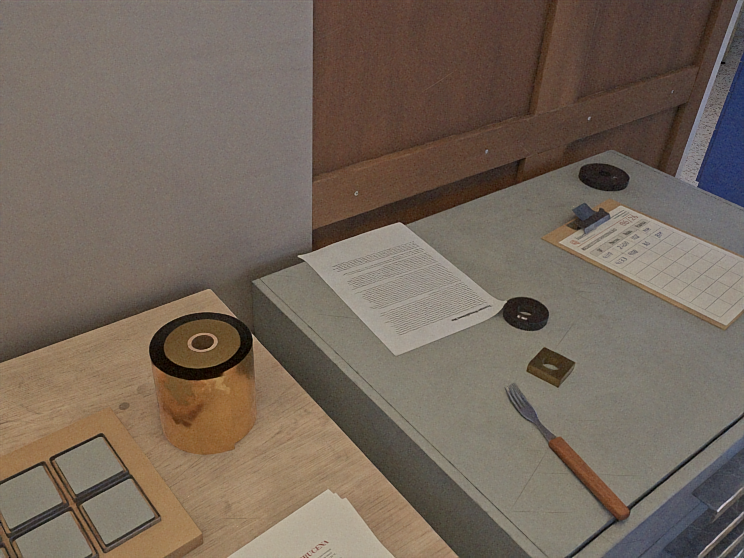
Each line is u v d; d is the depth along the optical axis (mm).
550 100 1398
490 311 1046
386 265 1134
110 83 836
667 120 1774
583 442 848
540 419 875
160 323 986
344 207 1184
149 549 682
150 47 844
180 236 1006
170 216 979
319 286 1078
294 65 983
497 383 924
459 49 1193
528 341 998
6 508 705
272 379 907
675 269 1166
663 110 1736
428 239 1208
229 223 1049
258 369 920
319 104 1066
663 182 1437
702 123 4107
